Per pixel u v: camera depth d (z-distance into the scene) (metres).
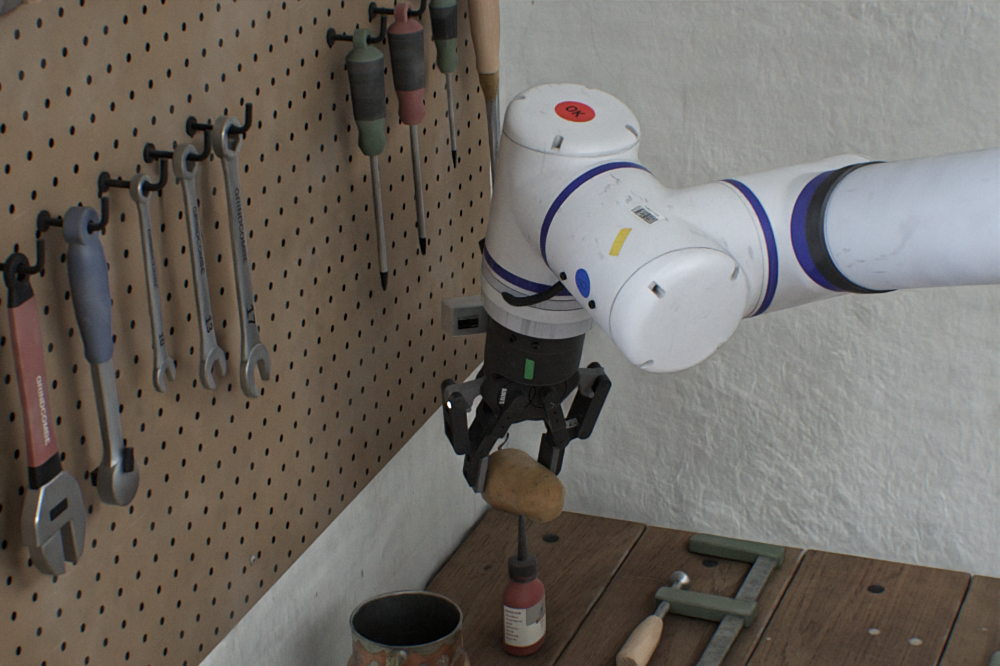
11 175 1.369
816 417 2.210
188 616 1.662
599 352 2.268
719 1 2.083
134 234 1.520
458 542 2.253
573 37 2.150
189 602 1.661
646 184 1.600
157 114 1.530
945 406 2.157
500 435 1.791
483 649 2.048
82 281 1.399
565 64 2.163
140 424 1.559
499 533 2.249
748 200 1.596
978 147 2.048
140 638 1.596
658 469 2.295
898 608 2.094
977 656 2.013
